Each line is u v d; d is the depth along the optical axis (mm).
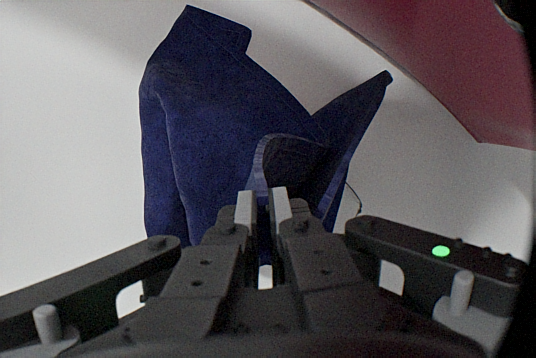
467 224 246
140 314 63
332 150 255
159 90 308
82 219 385
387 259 74
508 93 131
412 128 268
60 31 375
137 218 366
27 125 396
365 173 289
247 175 296
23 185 404
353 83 286
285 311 66
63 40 375
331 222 281
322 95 298
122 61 358
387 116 277
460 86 188
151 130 334
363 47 279
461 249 57
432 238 67
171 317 60
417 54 210
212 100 307
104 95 366
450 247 60
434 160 260
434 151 260
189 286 73
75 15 368
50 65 382
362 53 280
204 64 321
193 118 300
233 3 317
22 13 387
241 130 288
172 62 328
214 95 308
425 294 61
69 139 382
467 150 244
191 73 322
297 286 64
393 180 279
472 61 148
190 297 65
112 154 369
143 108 336
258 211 132
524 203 211
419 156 267
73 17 369
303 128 270
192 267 81
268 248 133
